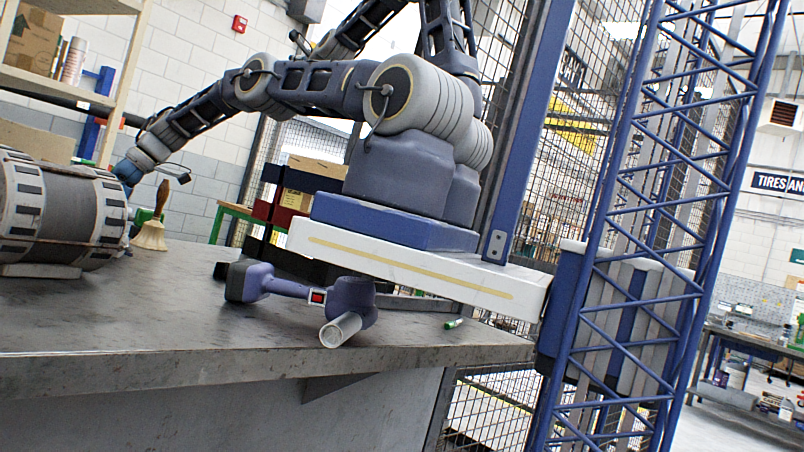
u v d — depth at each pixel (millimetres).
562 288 682
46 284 821
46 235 812
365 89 805
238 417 1079
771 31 585
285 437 1183
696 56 1081
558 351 663
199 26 5785
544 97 901
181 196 6008
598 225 609
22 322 647
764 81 579
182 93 5791
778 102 11246
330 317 974
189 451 1012
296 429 1202
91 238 867
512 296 688
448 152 815
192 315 862
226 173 6352
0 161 780
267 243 1594
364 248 739
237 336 815
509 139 1597
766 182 12447
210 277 1185
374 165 767
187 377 709
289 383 1160
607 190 609
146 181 5697
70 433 848
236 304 1008
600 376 656
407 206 761
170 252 1356
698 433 5146
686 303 647
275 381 1131
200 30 5801
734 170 583
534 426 1103
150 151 1222
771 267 12150
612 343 599
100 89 5104
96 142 5155
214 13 5875
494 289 694
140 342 684
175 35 5621
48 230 811
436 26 1102
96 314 746
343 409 1303
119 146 5435
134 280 985
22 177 780
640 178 656
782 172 12310
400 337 1094
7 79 2436
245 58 6243
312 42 6771
